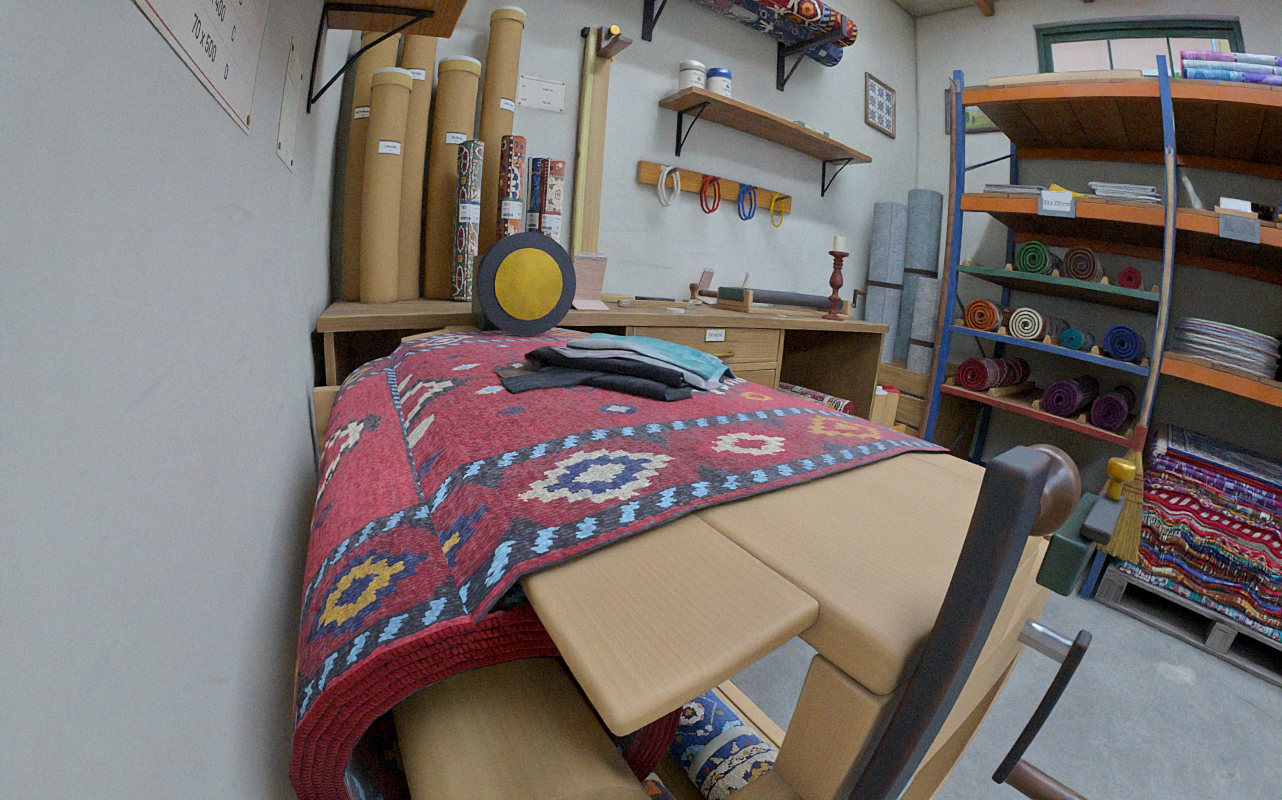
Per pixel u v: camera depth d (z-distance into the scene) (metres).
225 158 0.269
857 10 2.018
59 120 0.076
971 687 0.244
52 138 0.075
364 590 0.209
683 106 1.610
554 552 0.201
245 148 0.316
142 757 0.096
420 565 0.222
